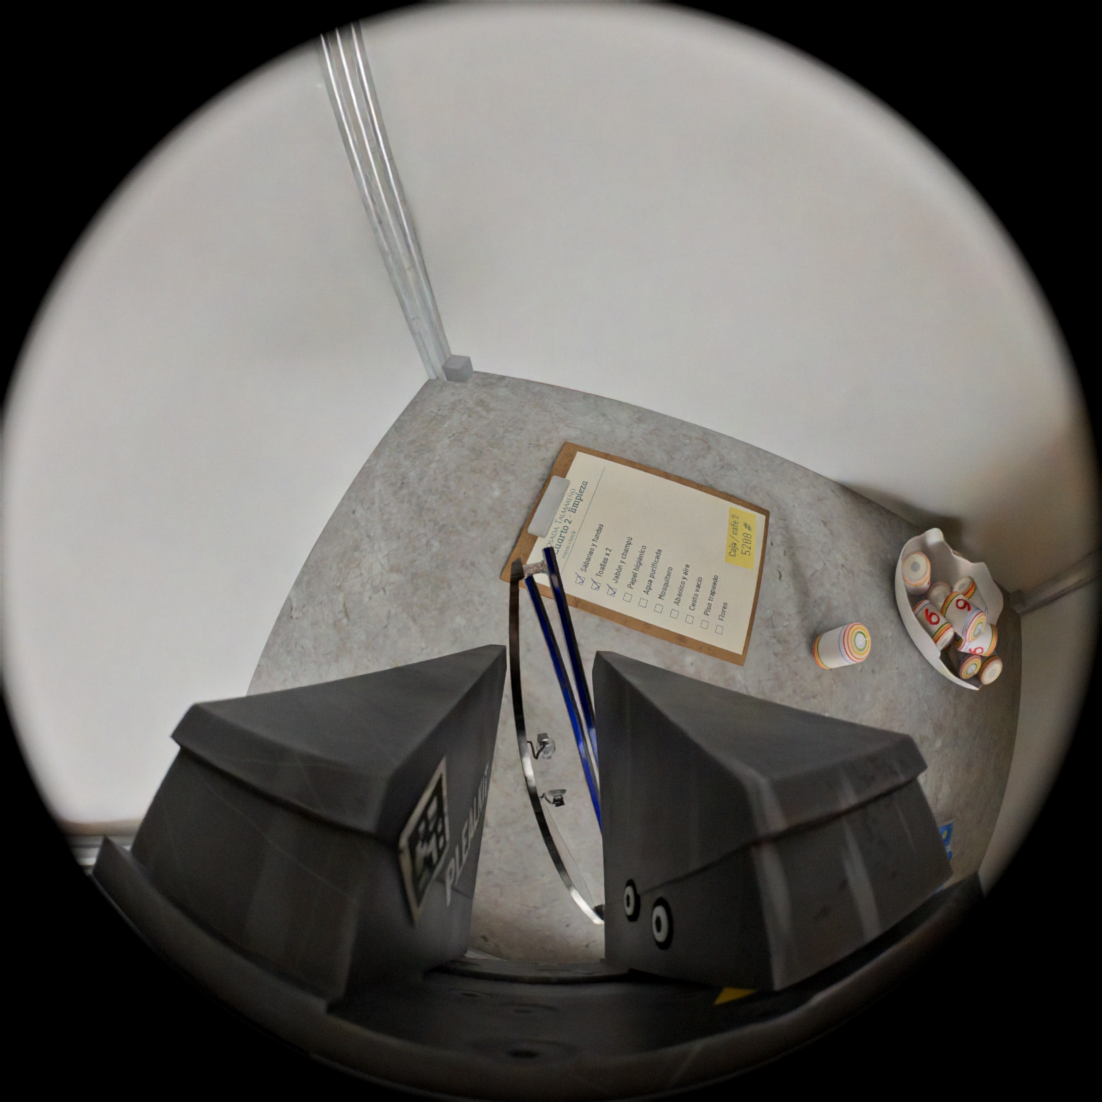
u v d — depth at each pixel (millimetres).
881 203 111
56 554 100
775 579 408
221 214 134
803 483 462
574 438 513
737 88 85
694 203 225
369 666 399
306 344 331
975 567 291
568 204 274
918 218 93
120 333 109
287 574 434
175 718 256
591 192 252
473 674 63
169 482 224
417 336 500
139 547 202
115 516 167
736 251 254
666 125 153
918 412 272
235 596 348
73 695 109
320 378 376
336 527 482
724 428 492
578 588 419
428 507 482
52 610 95
